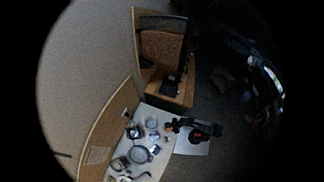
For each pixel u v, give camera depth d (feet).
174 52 1.440
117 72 1.325
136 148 1.682
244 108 5.302
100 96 1.042
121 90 1.528
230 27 11.220
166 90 2.963
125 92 1.703
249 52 12.525
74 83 0.493
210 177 1.704
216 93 6.639
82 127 0.638
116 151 1.551
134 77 2.031
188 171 2.512
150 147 1.820
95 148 0.802
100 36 0.635
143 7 0.988
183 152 2.010
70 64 0.364
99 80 0.945
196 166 2.689
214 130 1.316
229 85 4.425
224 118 4.846
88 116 0.795
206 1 1.880
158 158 1.598
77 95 0.568
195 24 18.448
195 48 13.028
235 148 2.741
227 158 2.411
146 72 2.700
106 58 0.940
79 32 0.289
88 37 0.461
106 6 0.359
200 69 9.116
